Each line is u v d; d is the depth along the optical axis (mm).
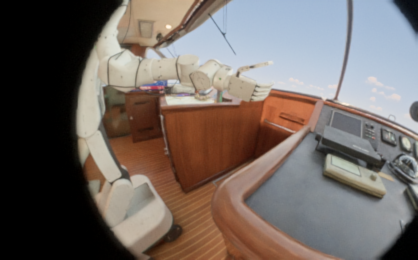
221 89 305
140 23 428
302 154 303
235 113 1064
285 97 1226
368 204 113
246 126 1282
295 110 1152
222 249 421
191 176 828
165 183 798
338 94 801
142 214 247
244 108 1147
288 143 307
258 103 1322
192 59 264
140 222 200
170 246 289
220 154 1071
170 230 330
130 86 167
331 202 138
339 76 663
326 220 105
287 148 277
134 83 177
